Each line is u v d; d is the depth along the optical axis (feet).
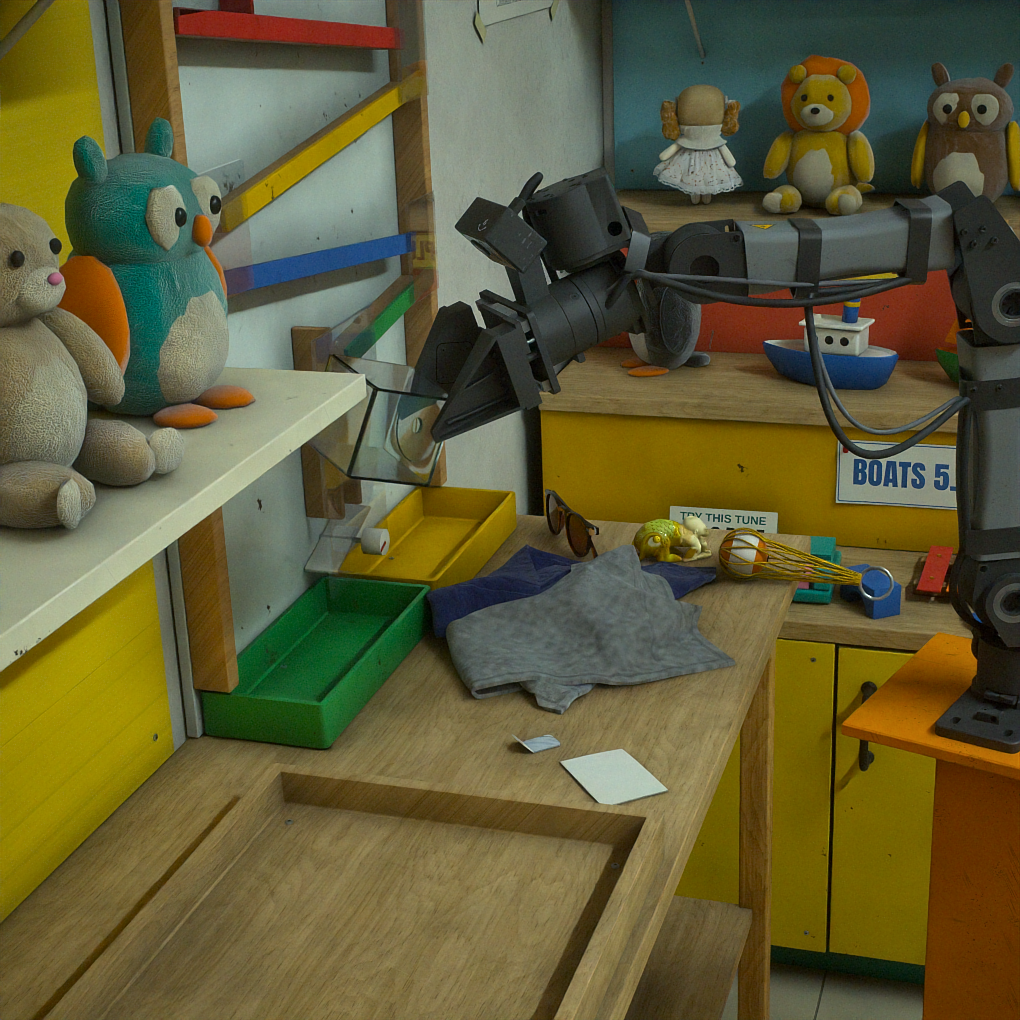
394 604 5.838
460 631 5.574
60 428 3.304
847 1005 7.647
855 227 4.594
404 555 6.402
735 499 7.977
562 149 8.524
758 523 7.856
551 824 4.458
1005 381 4.731
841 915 7.529
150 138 3.868
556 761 4.924
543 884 4.269
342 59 5.784
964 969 5.353
